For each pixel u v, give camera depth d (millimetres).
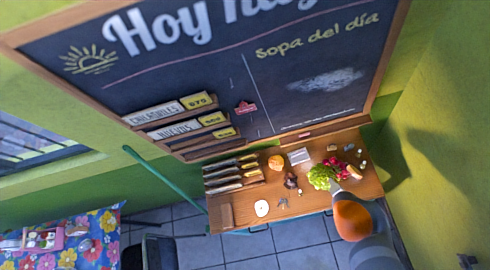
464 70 776
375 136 1685
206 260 2129
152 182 1687
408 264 1775
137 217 2403
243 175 1457
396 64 983
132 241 2333
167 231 2290
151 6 560
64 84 707
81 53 637
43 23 540
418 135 1162
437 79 916
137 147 1204
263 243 2073
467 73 768
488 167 789
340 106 1149
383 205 1970
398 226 1791
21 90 748
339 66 881
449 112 901
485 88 717
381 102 1251
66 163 1287
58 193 1552
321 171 1330
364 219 890
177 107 862
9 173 1331
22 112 835
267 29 677
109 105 841
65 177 1361
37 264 1633
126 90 790
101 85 750
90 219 1658
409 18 776
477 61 719
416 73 1038
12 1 525
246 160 1487
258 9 617
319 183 1295
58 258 1614
